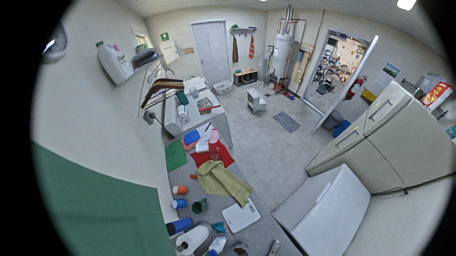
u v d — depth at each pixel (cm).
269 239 41.4
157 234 10.5
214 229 45.4
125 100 44.2
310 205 63.9
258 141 190.0
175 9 100.7
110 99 30.1
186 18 126.8
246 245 37.5
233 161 75.8
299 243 40.3
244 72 295.7
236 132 203.9
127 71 35.1
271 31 225.4
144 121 63.6
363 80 109.0
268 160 165.9
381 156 41.5
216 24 174.5
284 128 208.9
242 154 173.9
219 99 277.5
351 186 58.6
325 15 98.5
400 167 26.2
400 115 24.2
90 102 16.7
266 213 52.2
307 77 221.3
